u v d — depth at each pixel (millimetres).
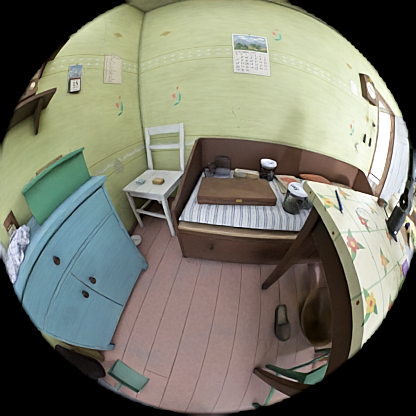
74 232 319
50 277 156
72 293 235
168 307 638
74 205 314
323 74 446
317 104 670
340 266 180
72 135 436
